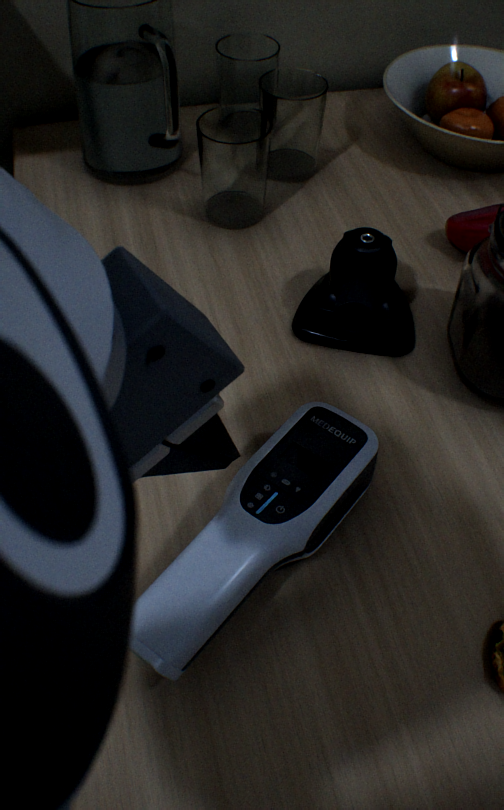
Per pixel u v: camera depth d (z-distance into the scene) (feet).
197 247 2.476
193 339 0.900
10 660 0.284
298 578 1.727
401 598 1.702
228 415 2.029
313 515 1.630
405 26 3.099
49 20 2.712
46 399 0.387
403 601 1.698
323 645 1.624
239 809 1.395
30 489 0.333
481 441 2.003
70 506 0.356
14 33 2.710
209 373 0.985
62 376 0.415
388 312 2.156
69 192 2.652
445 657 1.613
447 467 1.945
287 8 2.920
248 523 1.591
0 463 0.320
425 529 1.823
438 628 1.657
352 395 2.091
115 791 1.406
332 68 3.158
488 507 1.869
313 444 1.745
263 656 1.602
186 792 1.412
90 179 2.707
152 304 0.831
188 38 2.906
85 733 0.333
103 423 0.429
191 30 2.886
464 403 2.087
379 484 1.904
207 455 1.275
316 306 2.171
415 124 2.703
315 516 1.632
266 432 1.997
